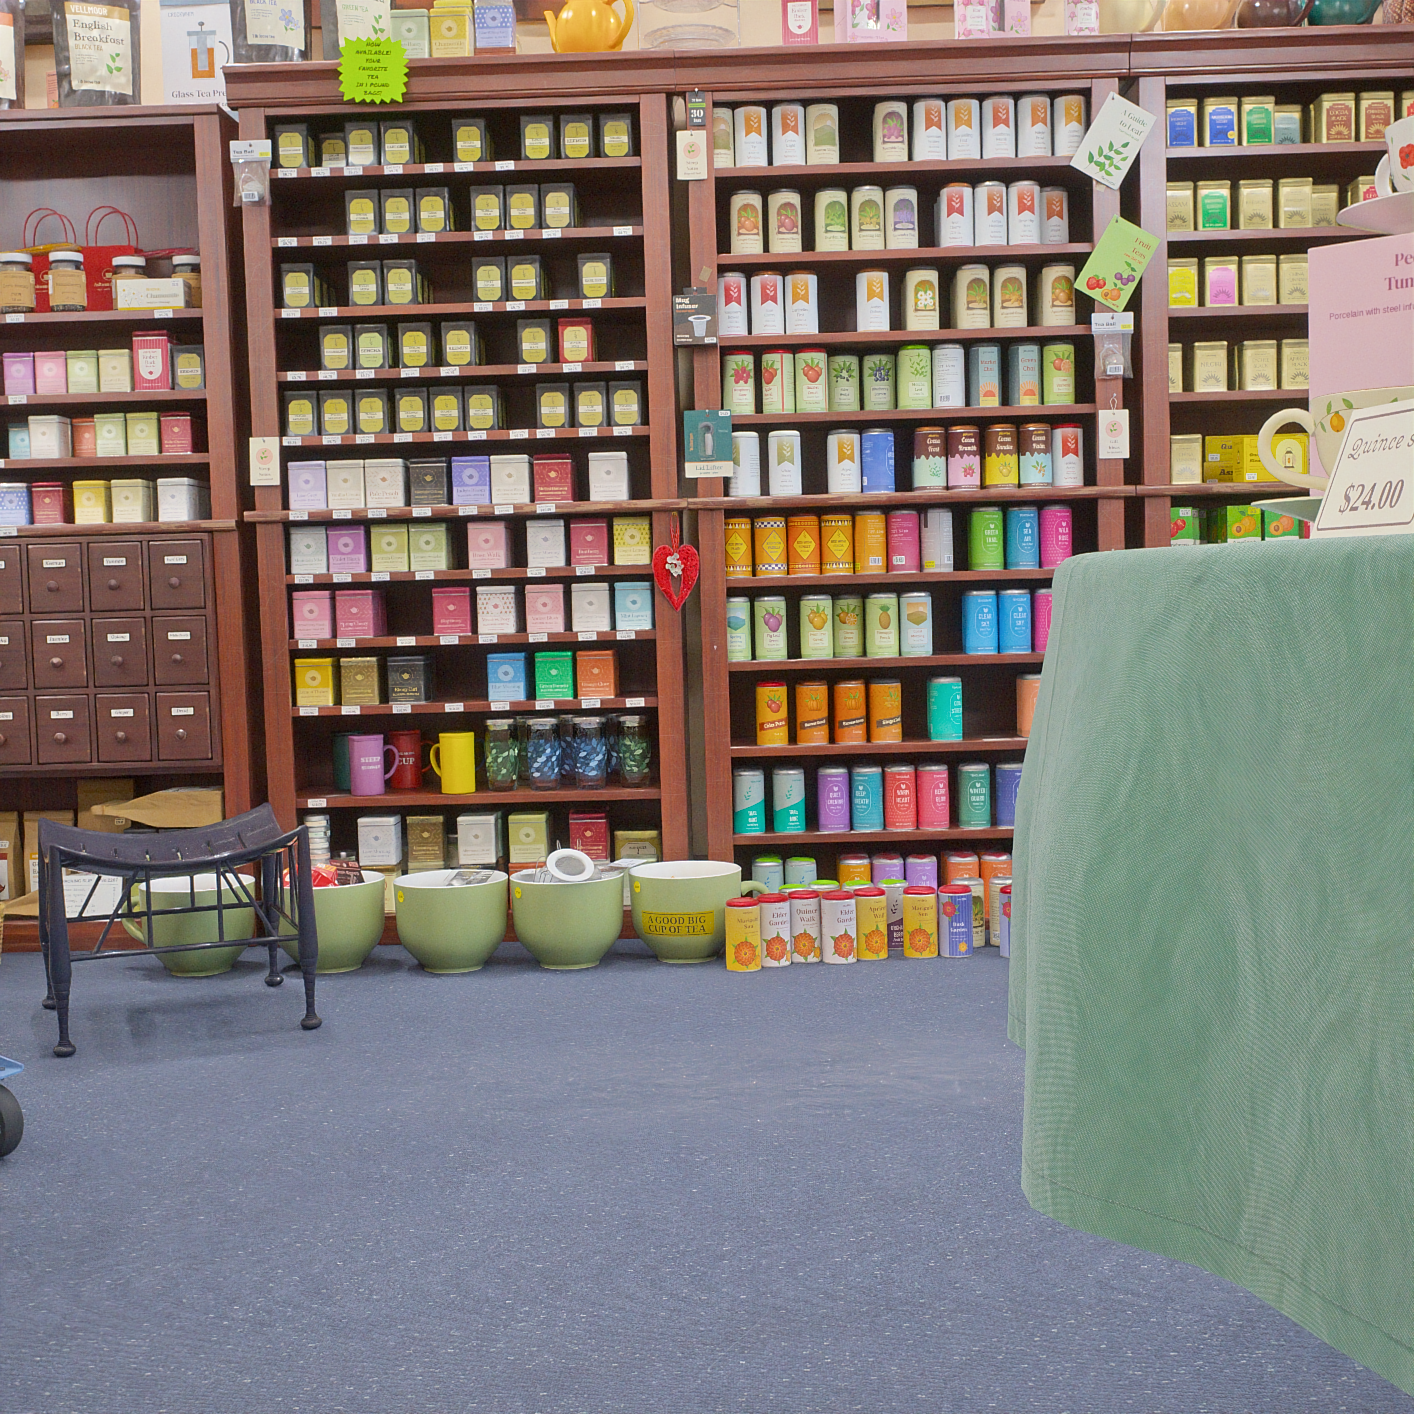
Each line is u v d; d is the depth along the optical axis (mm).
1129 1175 680
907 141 4254
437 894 3718
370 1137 2647
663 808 4070
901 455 4301
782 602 4085
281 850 3372
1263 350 4017
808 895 3773
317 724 4368
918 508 4308
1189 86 4234
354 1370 1851
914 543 4065
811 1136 2591
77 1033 3342
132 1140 2666
